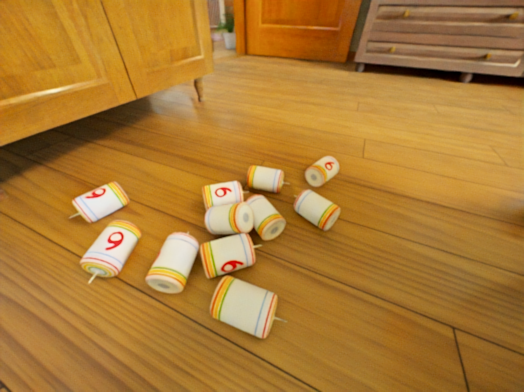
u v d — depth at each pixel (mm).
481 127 814
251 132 736
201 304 301
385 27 1315
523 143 716
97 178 519
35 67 406
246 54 2100
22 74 393
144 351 258
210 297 309
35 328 274
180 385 235
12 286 315
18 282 319
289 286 324
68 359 251
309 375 244
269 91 1126
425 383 241
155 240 383
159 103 944
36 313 288
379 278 337
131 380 238
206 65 851
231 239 324
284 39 1864
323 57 1829
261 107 933
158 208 445
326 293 317
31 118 421
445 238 400
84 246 370
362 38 1391
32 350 257
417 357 259
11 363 247
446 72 1620
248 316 246
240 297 257
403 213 449
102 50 500
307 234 401
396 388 237
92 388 232
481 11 1128
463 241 396
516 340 275
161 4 603
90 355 254
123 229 337
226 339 269
